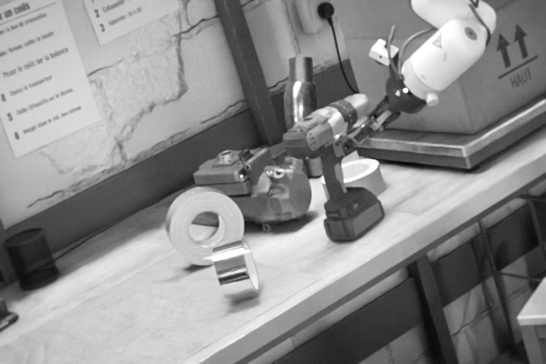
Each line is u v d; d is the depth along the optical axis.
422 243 2.356
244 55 3.019
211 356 2.125
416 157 2.617
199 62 3.013
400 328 3.372
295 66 2.744
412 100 2.206
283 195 2.489
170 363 2.133
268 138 3.075
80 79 2.848
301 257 2.388
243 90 3.085
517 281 3.631
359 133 2.307
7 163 2.771
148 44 2.936
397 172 2.653
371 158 2.757
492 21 2.187
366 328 3.310
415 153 2.615
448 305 3.495
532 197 3.241
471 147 2.490
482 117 2.531
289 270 2.346
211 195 2.451
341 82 3.220
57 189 2.840
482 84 2.526
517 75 2.577
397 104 2.220
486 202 2.435
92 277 2.619
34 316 2.515
